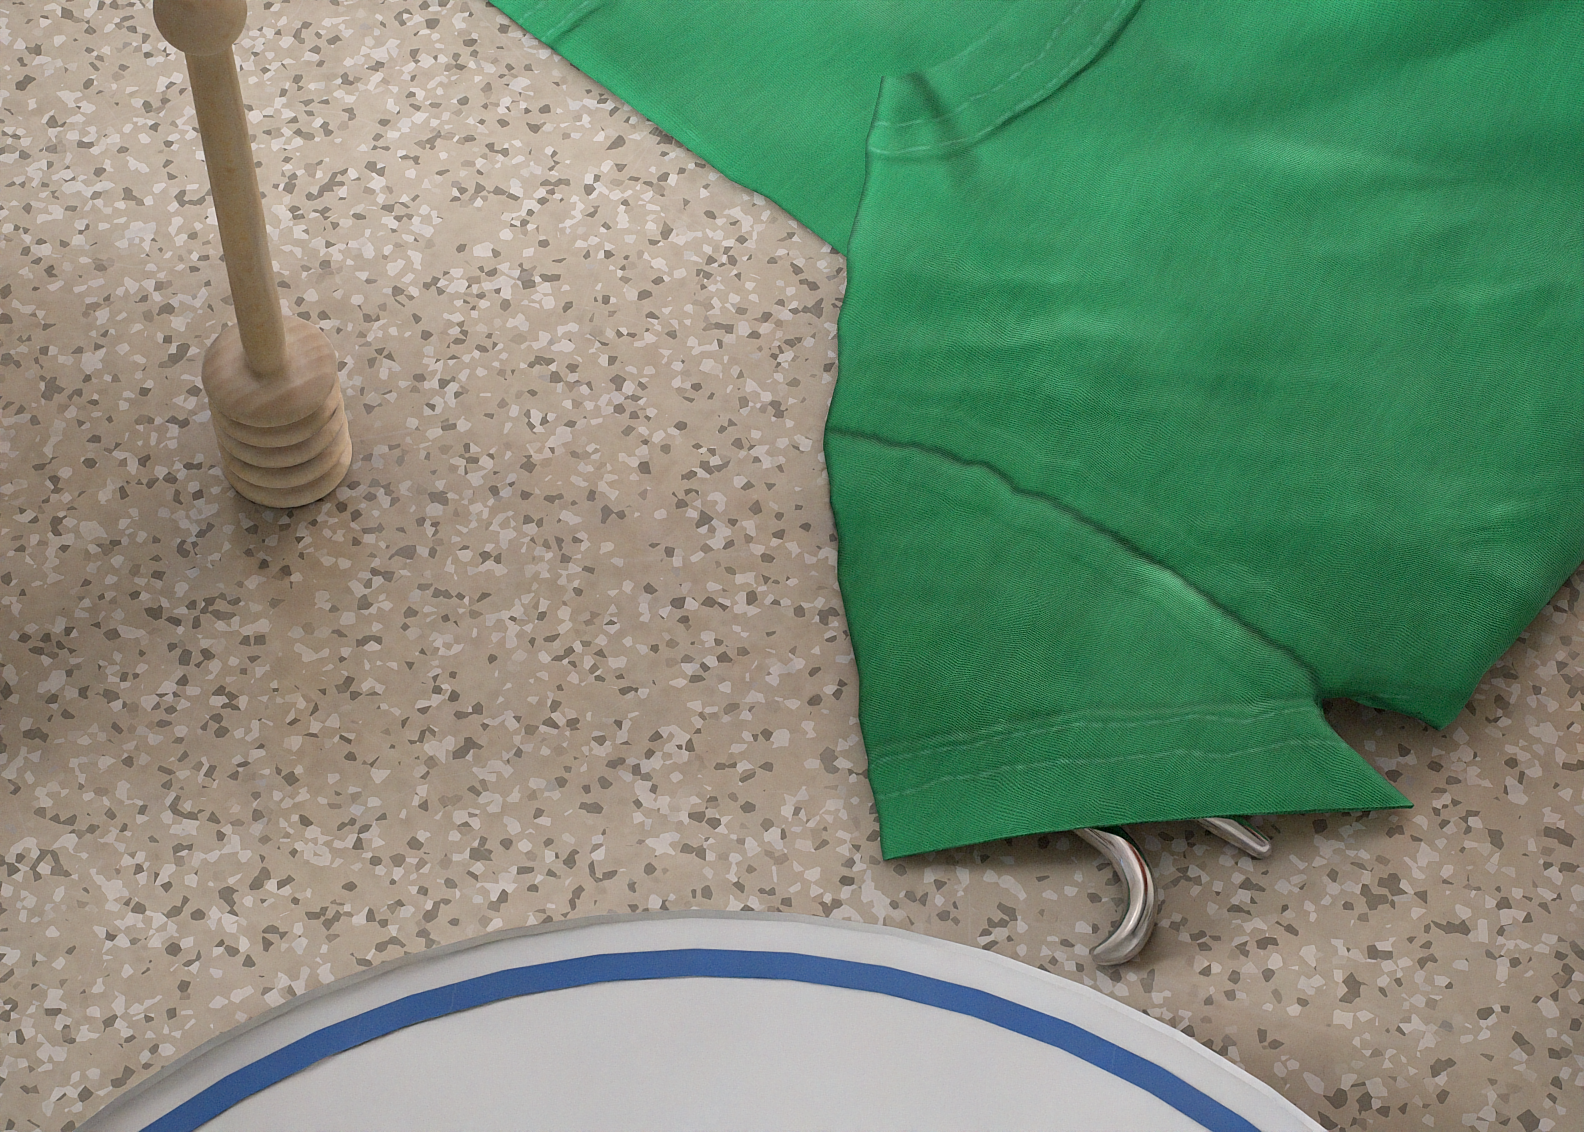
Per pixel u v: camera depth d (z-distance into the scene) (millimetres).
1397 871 528
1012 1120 492
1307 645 540
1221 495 558
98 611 552
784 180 595
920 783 532
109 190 596
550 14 614
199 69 485
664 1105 494
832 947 501
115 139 601
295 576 555
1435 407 567
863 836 531
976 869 528
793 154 597
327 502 563
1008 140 596
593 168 599
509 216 593
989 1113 492
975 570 552
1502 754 539
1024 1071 494
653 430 570
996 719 534
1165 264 582
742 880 527
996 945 522
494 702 543
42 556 557
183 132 602
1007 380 571
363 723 541
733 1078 495
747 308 583
